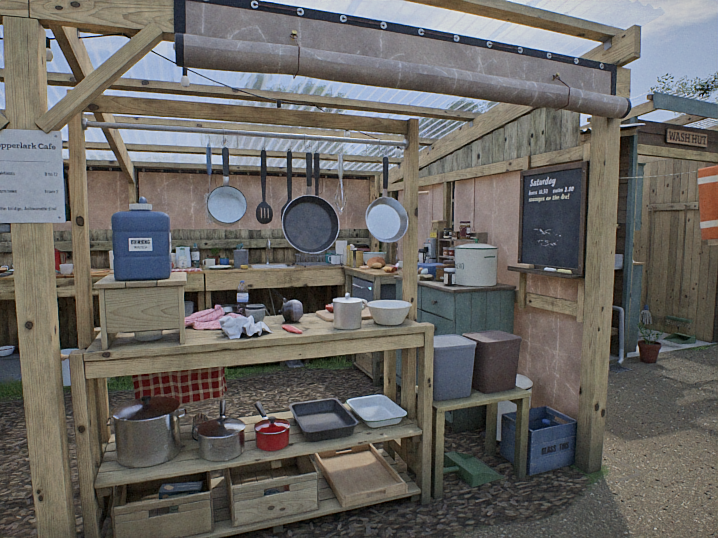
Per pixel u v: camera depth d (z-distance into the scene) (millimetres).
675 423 2900
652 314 5574
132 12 1415
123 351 1569
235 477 2150
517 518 1966
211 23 1496
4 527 1855
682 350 4650
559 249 2485
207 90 2588
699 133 4481
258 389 3580
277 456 1812
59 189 1387
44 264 1393
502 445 2514
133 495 1985
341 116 1965
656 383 3666
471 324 2778
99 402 1902
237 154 3821
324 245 1910
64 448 1490
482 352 2222
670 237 5325
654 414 3051
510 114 2867
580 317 2378
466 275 2837
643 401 3283
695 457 2454
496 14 1941
